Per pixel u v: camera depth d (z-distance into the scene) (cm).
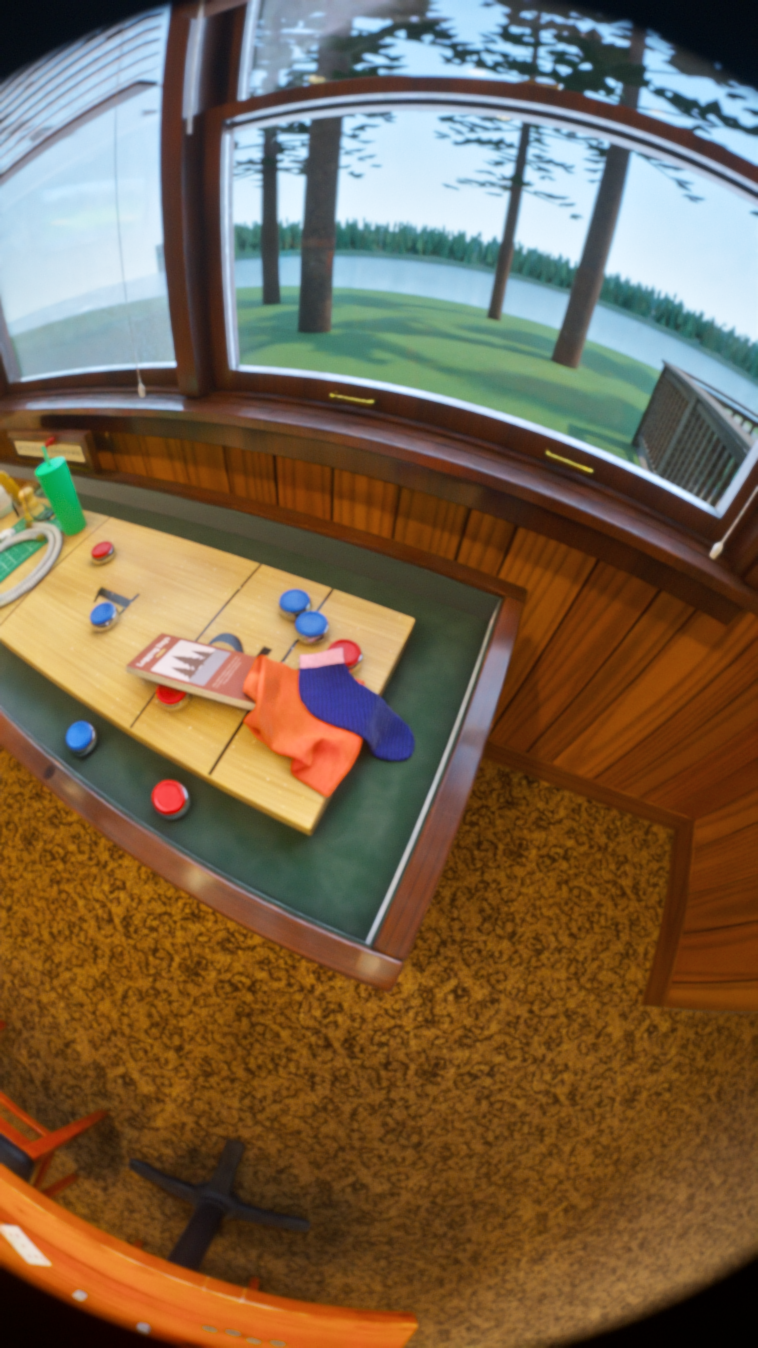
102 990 84.3
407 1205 52.2
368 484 77.5
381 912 46.1
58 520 75.4
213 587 72.0
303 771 54.6
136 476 88.6
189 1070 75.2
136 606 68.5
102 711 56.6
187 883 42.3
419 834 49.4
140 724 56.1
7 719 50.5
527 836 124.6
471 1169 60.5
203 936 100.0
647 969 97.3
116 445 92.1
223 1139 62.8
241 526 85.0
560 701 102.6
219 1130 64.6
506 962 101.6
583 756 116.4
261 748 56.1
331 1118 71.6
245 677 58.5
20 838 105.3
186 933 99.7
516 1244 37.0
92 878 103.7
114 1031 77.5
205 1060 78.1
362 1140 67.5
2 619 64.8
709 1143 48.4
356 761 61.0
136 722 56.2
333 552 80.9
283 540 83.6
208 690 55.0
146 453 91.2
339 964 39.0
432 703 67.4
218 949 98.5
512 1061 83.1
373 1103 75.3
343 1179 58.2
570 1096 74.0
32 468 96.9
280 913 41.8
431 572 75.3
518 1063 82.6
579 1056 82.2
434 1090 78.2
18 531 80.3
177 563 75.1
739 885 80.0
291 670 62.1
